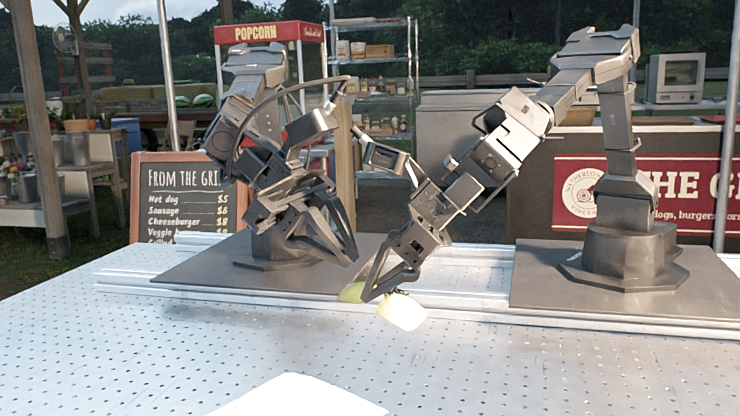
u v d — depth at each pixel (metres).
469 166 5.451
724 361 0.800
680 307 0.872
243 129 0.641
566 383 0.762
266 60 0.946
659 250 0.979
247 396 0.752
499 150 0.616
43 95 3.955
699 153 2.865
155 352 0.895
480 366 0.815
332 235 0.645
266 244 1.146
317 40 3.629
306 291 1.002
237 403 0.736
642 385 0.749
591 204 3.059
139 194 2.828
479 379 0.781
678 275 0.980
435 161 5.529
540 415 0.693
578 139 3.006
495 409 0.710
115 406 0.747
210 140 0.682
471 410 0.710
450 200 0.628
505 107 0.652
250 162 0.676
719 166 2.853
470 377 0.787
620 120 0.908
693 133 2.853
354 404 0.717
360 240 1.296
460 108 5.367
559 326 0.926
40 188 4.044
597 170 3.014
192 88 8.492
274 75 0.914
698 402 0.705
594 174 3.022
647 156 2.933
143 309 1.068
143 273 1.155
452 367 0.816
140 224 2.822
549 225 3.144
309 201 0.696
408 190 6.098
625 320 0.902
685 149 2.878
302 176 0.674
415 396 0.746
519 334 0.910
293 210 0.635
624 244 0.964
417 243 0.612
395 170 0.627
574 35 0.855
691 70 5.277
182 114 7.815
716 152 2.843
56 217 4.093
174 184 2.798
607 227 1.020
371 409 0.705
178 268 1.148
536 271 1.054
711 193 2.889
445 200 0.633
